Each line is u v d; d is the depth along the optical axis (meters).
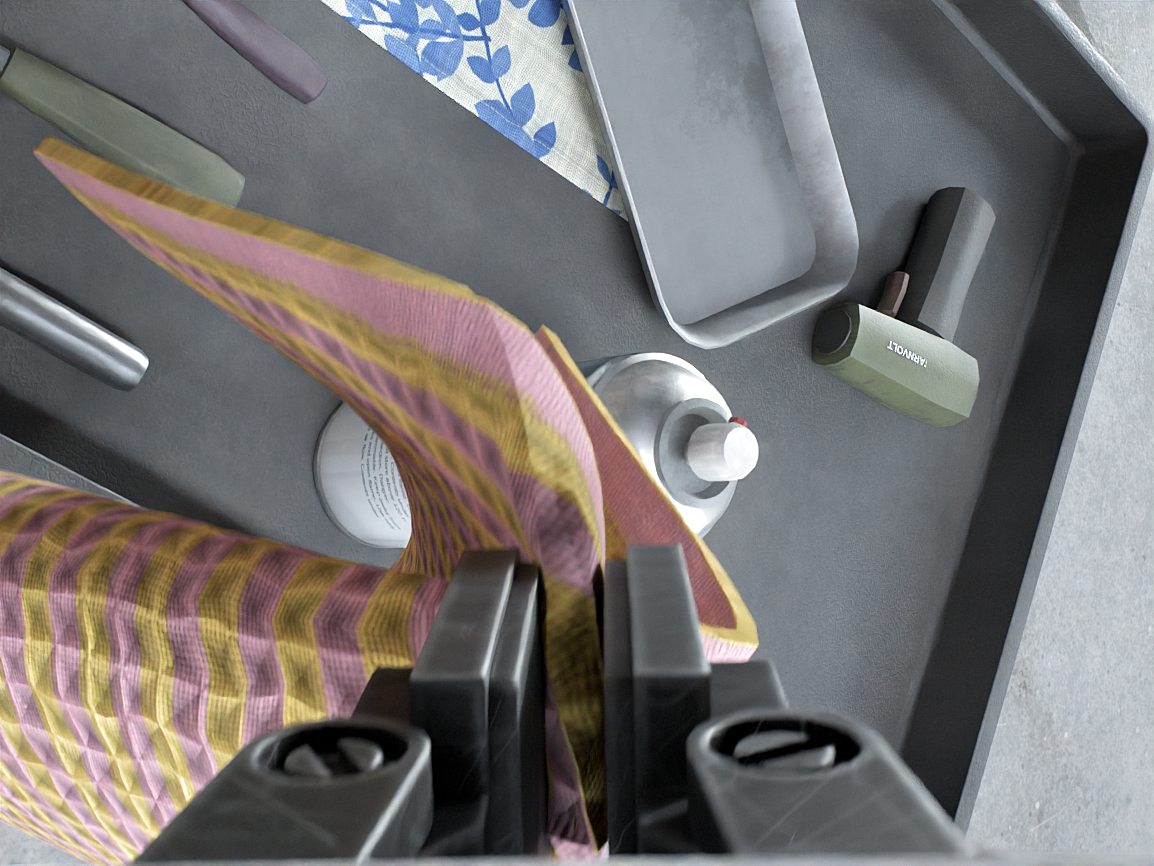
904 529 0.765
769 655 0.701
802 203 0.708
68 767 0.201
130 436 0.513
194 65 0.534
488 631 0.103
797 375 0.721
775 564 0.706
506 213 0.617
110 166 0.177
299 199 0.557
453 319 0.134
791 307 0.678
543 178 0.629
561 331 0.632
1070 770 2.274
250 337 0.543
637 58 0.647
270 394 0.547
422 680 0.093
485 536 0.157
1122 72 2.446
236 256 0.162
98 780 0.196
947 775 0.723
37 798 0.220
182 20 0.532
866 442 0.750
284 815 0.078
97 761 0.193
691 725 0.092
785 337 0.717
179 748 0.177
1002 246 0.827
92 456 0.505
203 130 0.535
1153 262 2.480
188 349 0.528
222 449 0.534
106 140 0.495
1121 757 2.360
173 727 0.176
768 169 0.695
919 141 0.786
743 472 0.407
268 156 0.550
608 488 0.176
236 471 0.537
